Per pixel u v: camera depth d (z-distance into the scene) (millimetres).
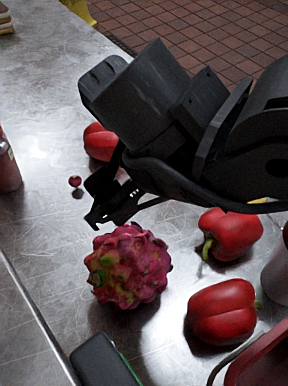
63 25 983
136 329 464
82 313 475
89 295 491
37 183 618
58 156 663
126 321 470
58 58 877
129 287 404
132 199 338
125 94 202
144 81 200
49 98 775
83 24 991
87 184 335
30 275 507
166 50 211
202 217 510
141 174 295
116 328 464
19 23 979
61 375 224
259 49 2734
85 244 542
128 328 464
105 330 462
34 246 538
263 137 176
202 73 213
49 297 488
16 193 602
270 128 171
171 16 3044
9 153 552
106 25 2908
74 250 535
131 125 212
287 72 185
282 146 167
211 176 202
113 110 210
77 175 596
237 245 489
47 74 832
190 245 547
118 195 326
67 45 918
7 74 825
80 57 884
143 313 477
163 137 211
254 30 2921
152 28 2902
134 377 231
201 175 214
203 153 194
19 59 867
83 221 569
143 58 198
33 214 575
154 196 608
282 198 199
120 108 207
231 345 456
